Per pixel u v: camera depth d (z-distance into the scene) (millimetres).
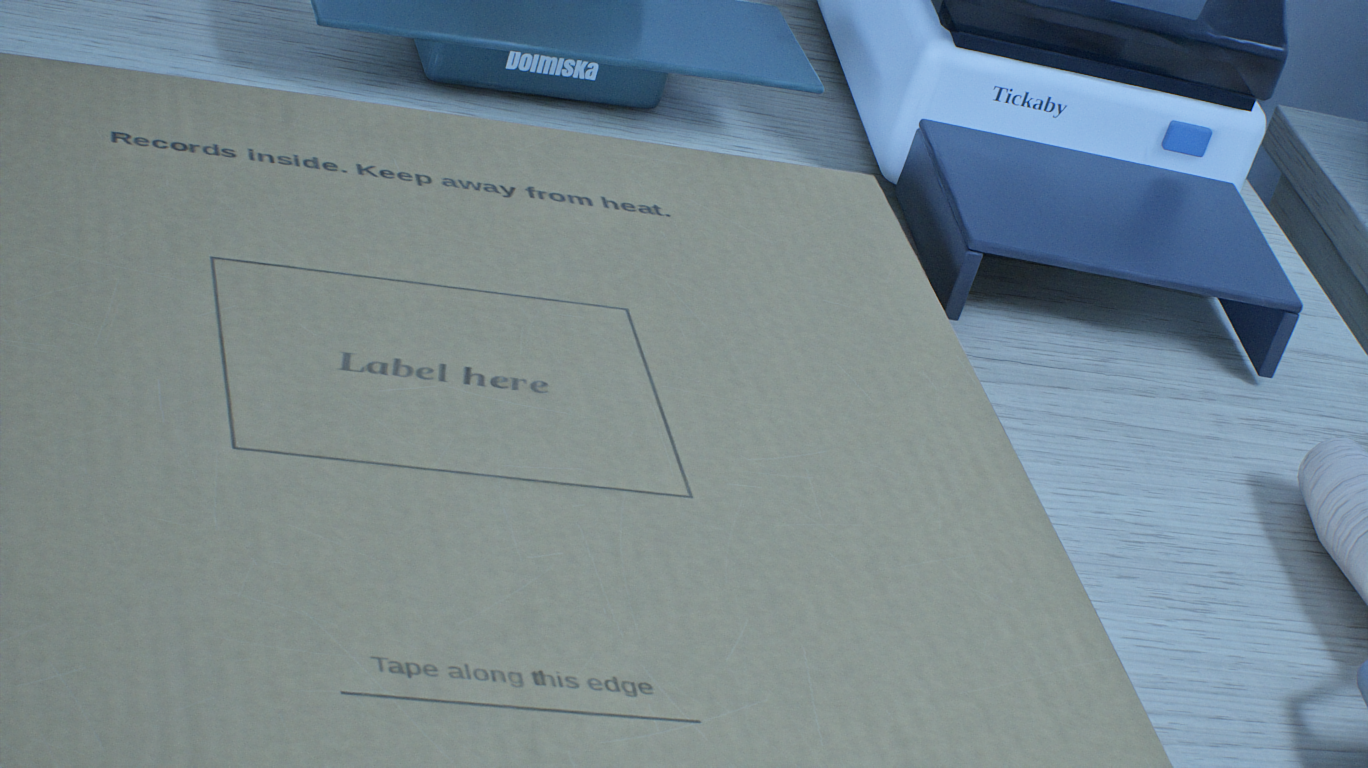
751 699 645
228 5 936
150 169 776
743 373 770
